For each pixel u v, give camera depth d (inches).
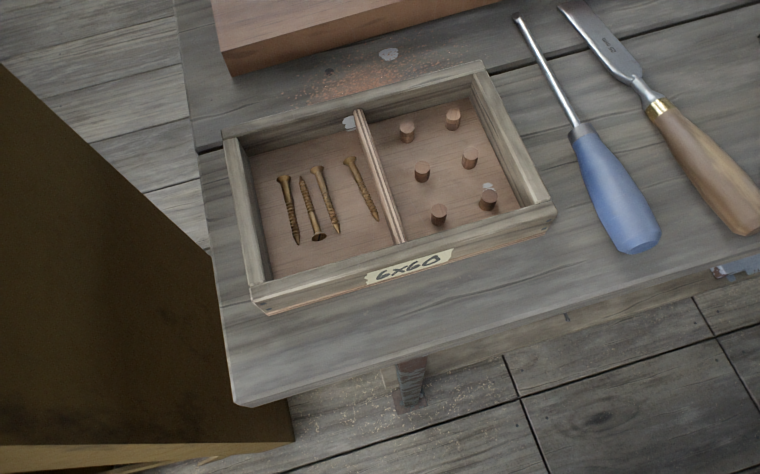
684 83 16.40
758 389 39.49
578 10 17.84
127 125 55.18
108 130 55.06
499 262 14.16
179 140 53.83
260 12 17.40
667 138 14.96
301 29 16.90
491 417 39.90
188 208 50.11
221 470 39.57
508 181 14.82
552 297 13.63
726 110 15.84
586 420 39.35
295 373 13.21
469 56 17.50
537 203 13.23
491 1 18.10
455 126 15.60
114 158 53.37
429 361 31.80
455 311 13.64
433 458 38.91
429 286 14.00
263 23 17.16
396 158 15.52
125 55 59.82
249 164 15.60
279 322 13.84
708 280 32.84
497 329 13.99
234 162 14.35
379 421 40.35
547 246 14.28
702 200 14.57
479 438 39.30
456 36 17.95
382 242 14.33
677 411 39.19
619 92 16.42
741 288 43.00
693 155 14.19
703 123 15.69
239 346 13.62
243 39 16.93
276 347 13.54
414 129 15.95
